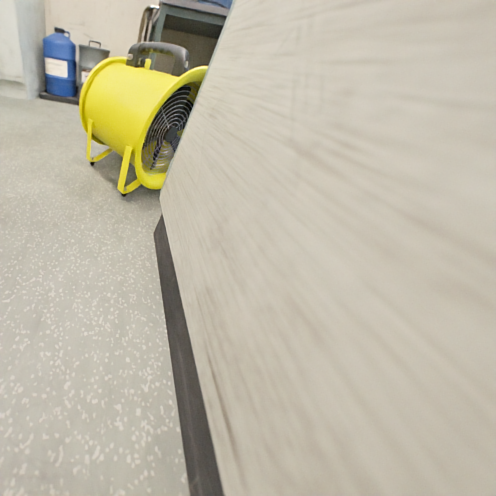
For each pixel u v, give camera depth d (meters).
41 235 0.502
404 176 0.098
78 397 0.279
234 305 0.199
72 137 1.086
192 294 0.286
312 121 0.149
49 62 1.587
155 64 1.830
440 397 0.079
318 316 0.125
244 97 0.237
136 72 0.593
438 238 0.085
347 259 0.115
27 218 0.542
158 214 0.648
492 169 0.076
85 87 0.690
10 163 0.763
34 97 1.698
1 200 0.585
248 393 0.167
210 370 0.221
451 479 0.074
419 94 0.097
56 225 0.538
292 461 0.127
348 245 0.116
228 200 0.236
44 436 0.246
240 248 0.204
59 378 0.291
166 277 0.410
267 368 0.154
